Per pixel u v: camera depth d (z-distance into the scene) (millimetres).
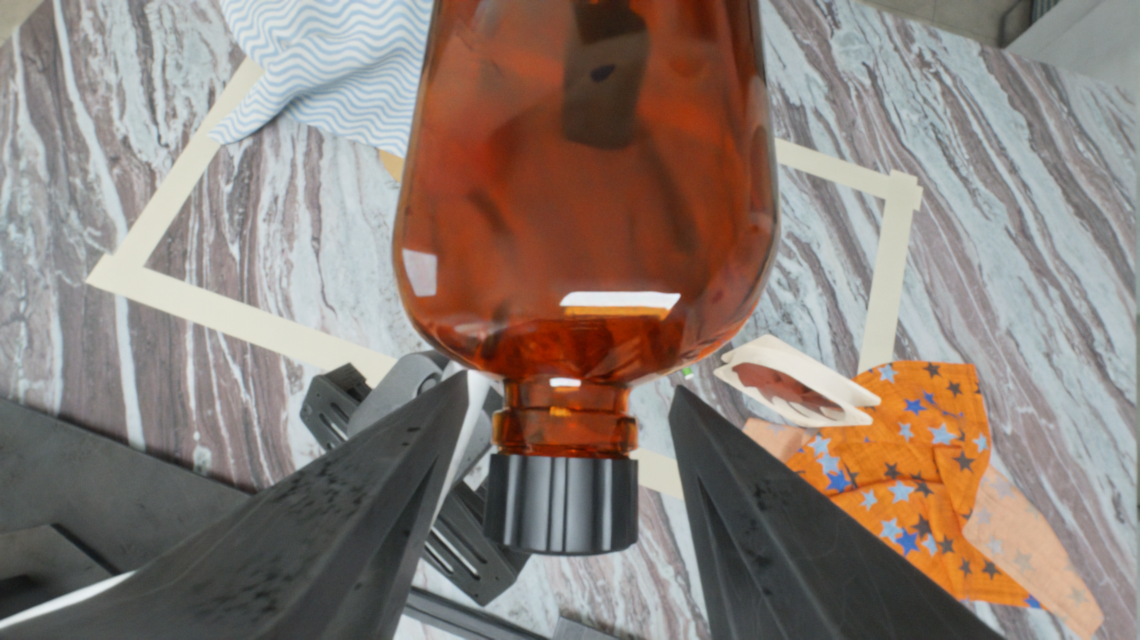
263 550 51
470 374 122
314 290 526
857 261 574
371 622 67
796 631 53
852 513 481
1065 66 1163
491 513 86
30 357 490
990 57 679
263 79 531
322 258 537
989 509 491
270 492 59
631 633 449
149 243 531
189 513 434
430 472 82
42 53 593
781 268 566
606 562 465
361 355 509
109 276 518
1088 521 503
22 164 549
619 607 455
